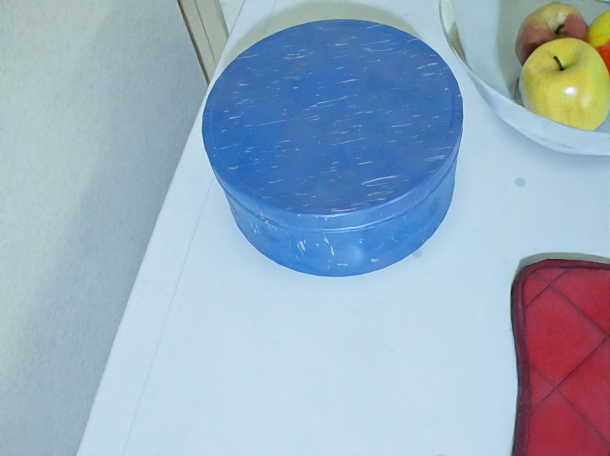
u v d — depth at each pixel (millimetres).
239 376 428
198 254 484
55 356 529
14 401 473
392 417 400
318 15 614
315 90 442
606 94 428
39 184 483
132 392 431
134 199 649
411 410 401
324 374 421
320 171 403
